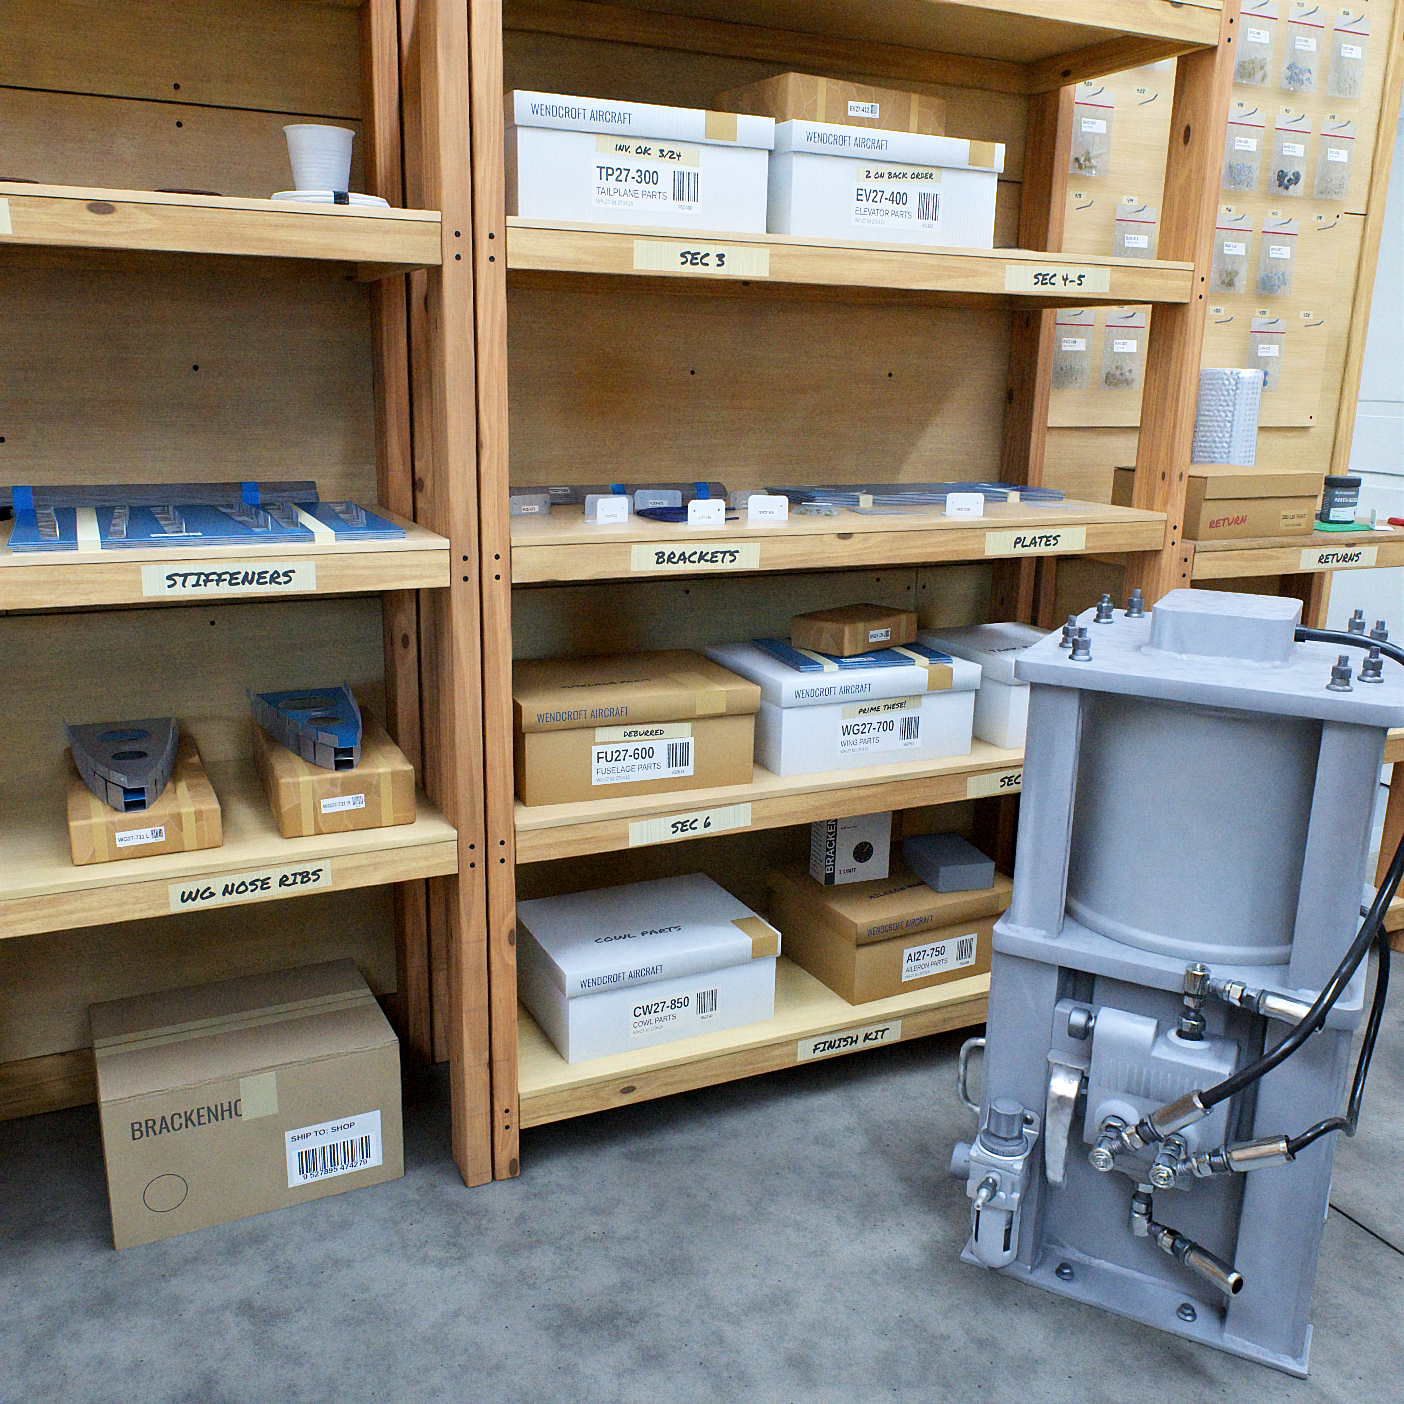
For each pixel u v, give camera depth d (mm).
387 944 2277
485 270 1627
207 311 1925
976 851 2356
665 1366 1593
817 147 1817
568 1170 1976
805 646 2185
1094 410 2635
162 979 2126
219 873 1664
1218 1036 1589
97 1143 2020
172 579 1559
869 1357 1614
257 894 1691
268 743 1880
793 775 2061
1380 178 2813
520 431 2164
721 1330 1654
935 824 2730
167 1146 1776
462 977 1843
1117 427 2688
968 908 2273
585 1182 1948
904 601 2565
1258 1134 1570
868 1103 2172
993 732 2252
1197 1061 1530
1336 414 2940
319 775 1743
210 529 1641
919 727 2137
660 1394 1549
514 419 2155
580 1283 1734
